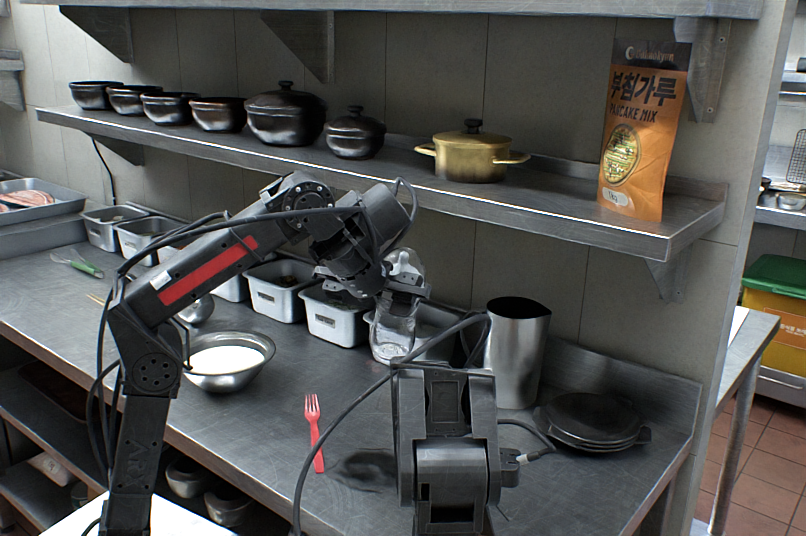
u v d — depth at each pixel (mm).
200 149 1503
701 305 1174
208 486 1524
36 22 2360
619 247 954
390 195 805
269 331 1580
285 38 1453
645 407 1258
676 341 1218
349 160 1345
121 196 2294
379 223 805
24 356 2108
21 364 2107
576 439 1132
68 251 2069
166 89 1985
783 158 3237
